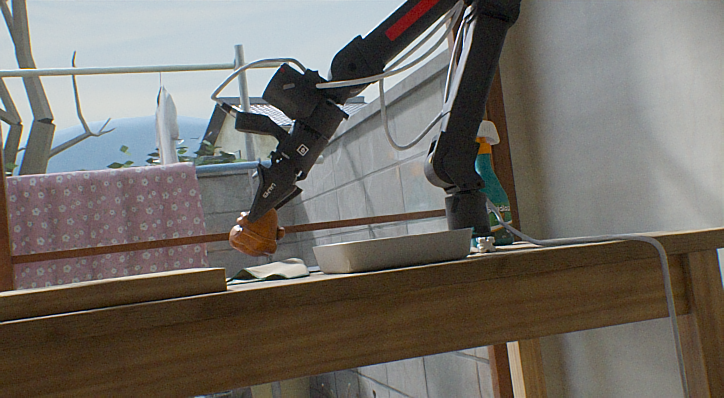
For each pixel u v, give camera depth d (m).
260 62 1.070
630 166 1.197
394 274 0.784
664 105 1.113
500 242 1.272
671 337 1.147
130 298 0.730
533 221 1.468
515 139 1.474
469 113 1.065
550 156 1.412
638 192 1.185
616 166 1.230
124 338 0.730
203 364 0.749
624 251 0.866
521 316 0.854
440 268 0.799
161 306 0.714
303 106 1.040
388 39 1.062
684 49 1.066
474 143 1.059
